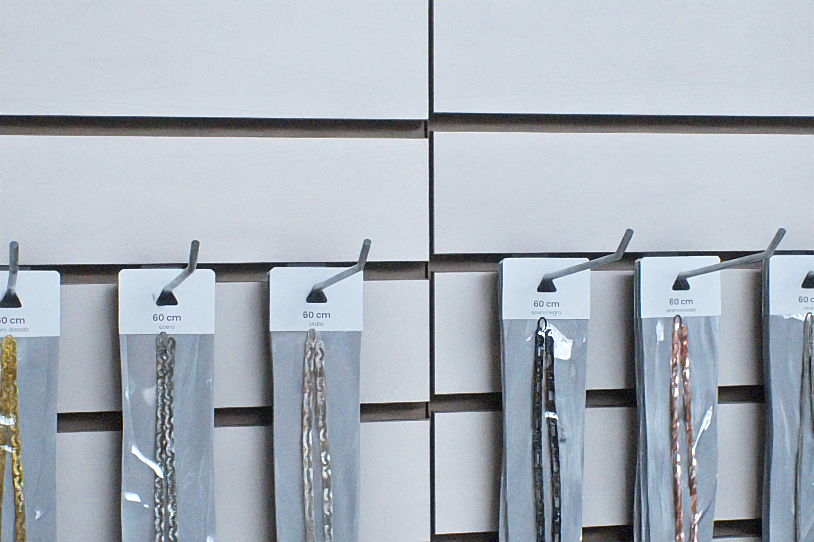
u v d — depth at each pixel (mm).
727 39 997
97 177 913
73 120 921
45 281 887
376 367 953
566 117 988
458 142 960
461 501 967
